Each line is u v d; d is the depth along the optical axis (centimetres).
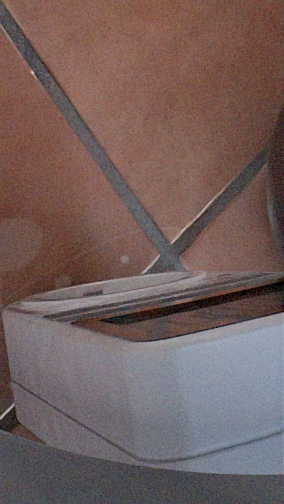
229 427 13.2
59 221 25.6
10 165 25.3
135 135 26.9
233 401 13.2
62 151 25.9
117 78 26.9
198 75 27.9
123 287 24.8
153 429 12.9
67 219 25.7
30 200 25.3
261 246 28.0
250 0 29.0
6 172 25.2
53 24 26.3
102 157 26.5
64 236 25.6
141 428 13.1
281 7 29.5
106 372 14.2
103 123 26.5
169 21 27.8
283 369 13.6
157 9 27.7
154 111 27.2
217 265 27.3
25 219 25.2
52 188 25.6
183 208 27.1
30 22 26.1
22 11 26.0
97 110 26.5
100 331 15.0
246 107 28.4
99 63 26.7
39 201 25.4
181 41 27.9
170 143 27.3
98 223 26.0
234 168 28.0
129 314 17.0
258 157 28.5
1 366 24.3
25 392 20.3
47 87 26.1
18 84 25.7
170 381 12.9
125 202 26.6
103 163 26.5
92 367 14.9
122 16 27.2
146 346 13.1
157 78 27.4
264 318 13.7
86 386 15.4
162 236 26.9
